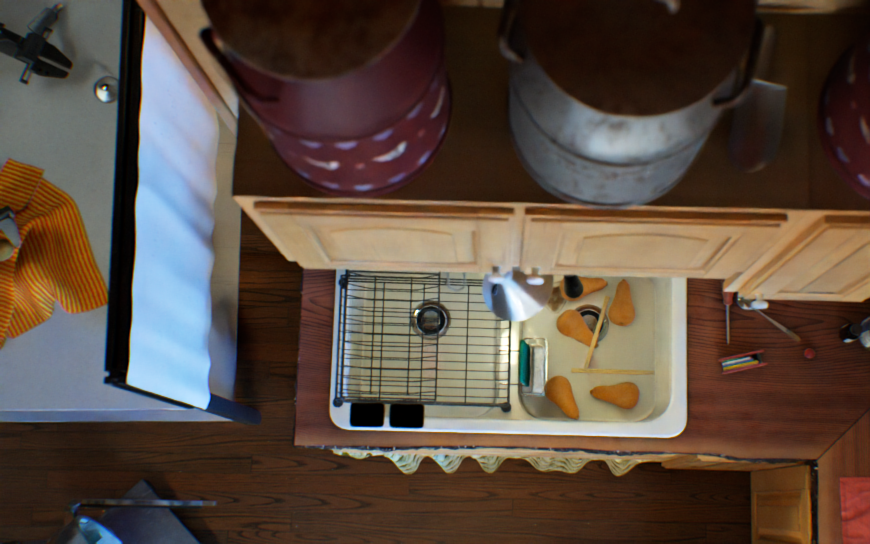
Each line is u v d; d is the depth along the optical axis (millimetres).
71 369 3225
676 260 2275
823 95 1945
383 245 2207
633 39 1528
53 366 3227
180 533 3916
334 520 3993
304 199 1967
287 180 1960
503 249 2209
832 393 3125
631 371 3328
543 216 1978
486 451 3194
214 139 3287
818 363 3137
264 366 4075
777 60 1992
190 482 4013
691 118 1649
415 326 3111
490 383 3330
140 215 2626
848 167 1912
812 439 3106
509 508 3998
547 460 3474
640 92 1523
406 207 1979
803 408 3119
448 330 3353
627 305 3305
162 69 2794
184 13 2068
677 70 1525
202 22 2105
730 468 3819
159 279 2755
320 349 3144
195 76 2362
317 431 3110
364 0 1447
